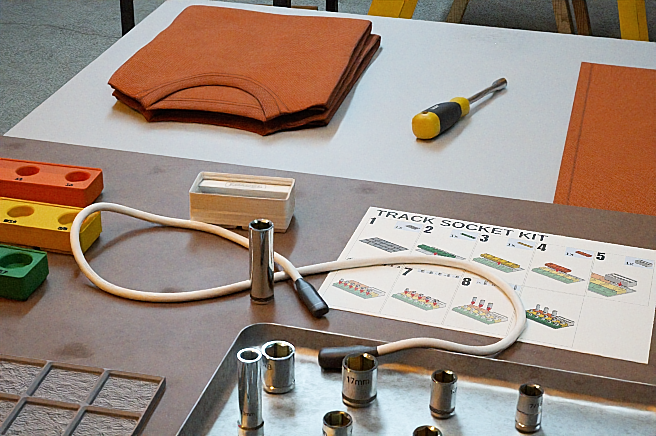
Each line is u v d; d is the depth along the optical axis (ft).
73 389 2.701
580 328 2.958
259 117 4.724
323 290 3.097
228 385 2.703
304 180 3.659
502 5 14.664
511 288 3.074
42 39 13.374
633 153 4.617
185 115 4.889
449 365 2.744
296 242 3.320
